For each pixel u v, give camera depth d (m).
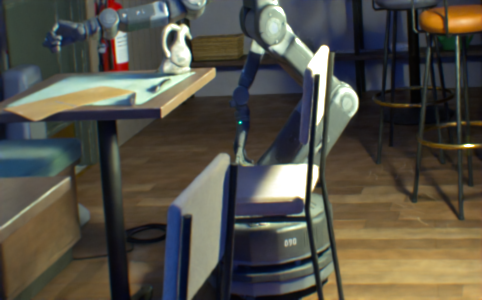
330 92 4.100
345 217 5.231
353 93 4.406
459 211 5.071
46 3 6.159
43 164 4.488
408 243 4.829
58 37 3.845
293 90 7.979
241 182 3.986
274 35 4.283
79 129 6.458
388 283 4.409
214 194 2.605
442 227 4.992
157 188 5.931
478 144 5.052
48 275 4.698
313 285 4.449
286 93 7.995
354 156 6.241
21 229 4.377
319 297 3.810
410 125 6.821
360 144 6.479
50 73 6.187
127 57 6.618
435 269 4.512
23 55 5.869
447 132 6.589
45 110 3.758
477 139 6.386
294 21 7.902
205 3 3.976
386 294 4.303
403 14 7.744
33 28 5.993
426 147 6.305
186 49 4.198
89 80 4.232
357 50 7.593
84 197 5.874
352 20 7.820
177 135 7.031
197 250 2.506
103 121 4.039
